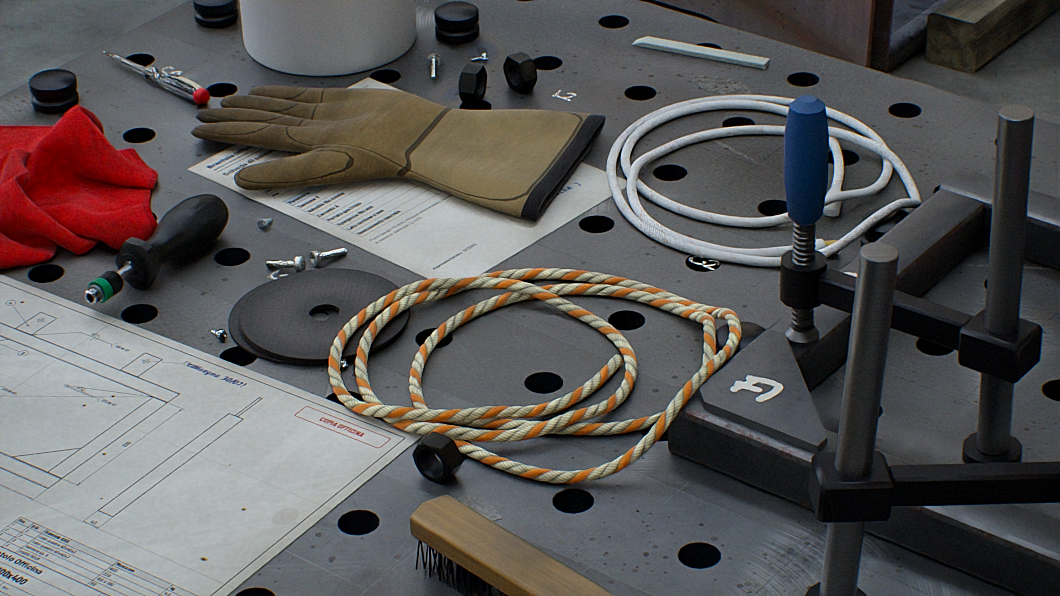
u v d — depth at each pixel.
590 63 2.198
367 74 2.191
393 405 1.758
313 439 1.724
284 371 1.798
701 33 2.243
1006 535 1.551
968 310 1.843
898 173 2.019
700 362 1.794
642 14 2.279
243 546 1.624
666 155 2.054
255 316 1.847
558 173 1.998
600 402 1.754
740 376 1.695
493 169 2.004
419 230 1.960
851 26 3.916
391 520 1.645
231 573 1.601
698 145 2.067
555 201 1.993
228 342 1.832
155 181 2.026
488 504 1.656
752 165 2.036
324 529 1.639
